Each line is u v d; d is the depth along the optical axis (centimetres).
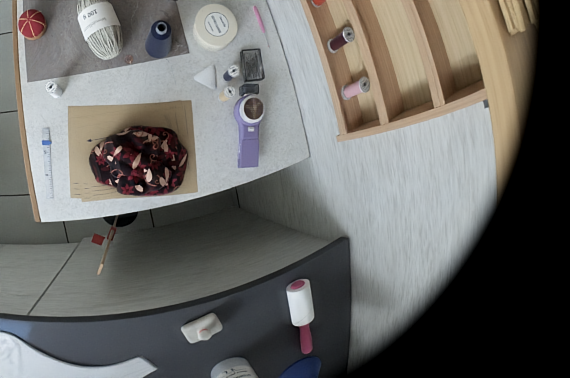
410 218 25.9
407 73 30.6
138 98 66.5
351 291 35.2
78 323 36.5
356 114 41.6
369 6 37.5
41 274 68.7
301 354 29.2
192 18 73.9
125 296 51.4
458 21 20.6
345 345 27.5
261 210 90.7
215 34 67.5
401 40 31.7
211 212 119.8
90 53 70.4
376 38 35.4
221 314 37.0
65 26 72.9
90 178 59.4
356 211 40.9
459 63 20.5
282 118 64.1
